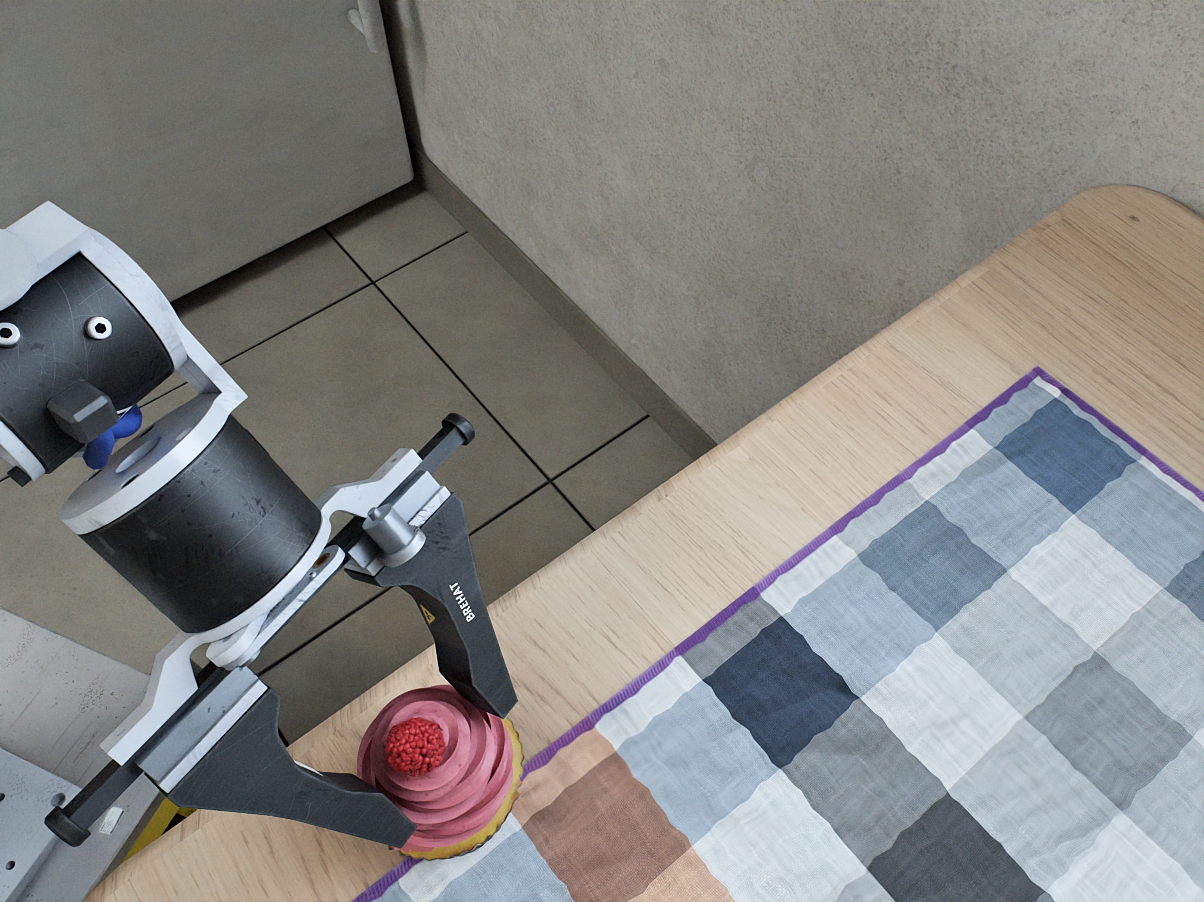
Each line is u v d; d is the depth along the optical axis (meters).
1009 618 0.467
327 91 1.401
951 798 0.424
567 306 1.458
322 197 1.521
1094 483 0.506
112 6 1.149
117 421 0.283
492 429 1.419
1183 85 0.593
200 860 0.409
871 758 0.432
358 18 1.330
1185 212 0.608
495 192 1.464
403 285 1.558
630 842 0.413
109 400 0.278
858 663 0.455
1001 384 0.540
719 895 0.403
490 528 1.336
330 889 0.404
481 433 1.416
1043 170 0.698
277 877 0.406
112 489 0.295
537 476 1.379
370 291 1.551
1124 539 0.490
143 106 1.249
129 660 1.235
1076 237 0.597
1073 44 0.633
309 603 1.276
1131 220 0.604
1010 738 0.438
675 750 0.433
